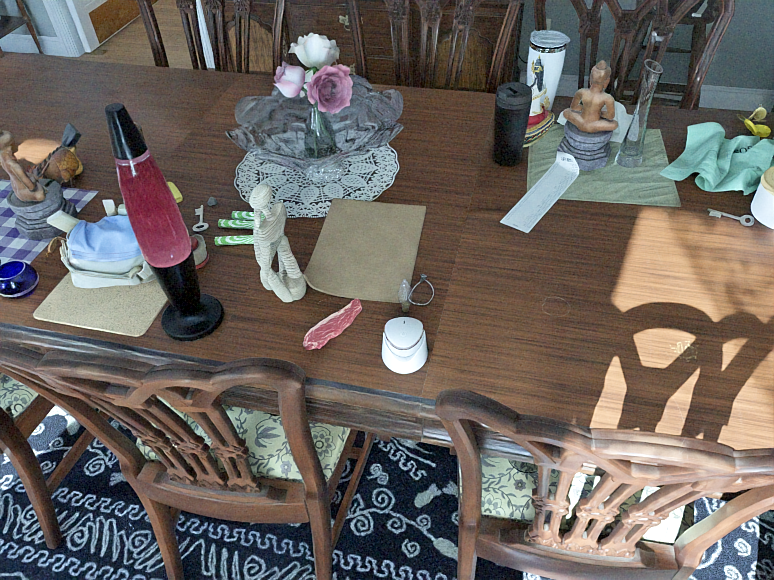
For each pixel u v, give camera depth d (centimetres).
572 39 309.4
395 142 157.6
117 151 88.8
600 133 141.7
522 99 135.7
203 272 125.7
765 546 159.4
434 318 114.5
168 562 152.0
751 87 305.0
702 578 154.5
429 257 126.4
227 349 111.0
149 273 120.1
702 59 175.7
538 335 110.7
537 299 117.0
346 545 163.5
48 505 160.2
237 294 120.8
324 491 126.7
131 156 89.2
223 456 114.4
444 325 113.2
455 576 157.0
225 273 125.2
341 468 138.3
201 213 138.7
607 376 103.8
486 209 136.8
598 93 135.9
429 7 187.9
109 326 115.5
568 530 120.4
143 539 166.7
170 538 148.9
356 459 181.3
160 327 115.4
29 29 372.6
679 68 306.9
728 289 117.0
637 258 123.9
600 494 92.5
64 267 128.3
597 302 115.9
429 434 111.6
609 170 145.4
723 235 127.9
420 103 171.2
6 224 139.1
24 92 184.5
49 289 123.8
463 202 138.9
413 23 274.6
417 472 177.6
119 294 121.4
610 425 97.2
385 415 111.7
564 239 128.8
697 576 154.9
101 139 163.8
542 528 111.6
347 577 157.7
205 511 132.0
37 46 380.2
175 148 159.3
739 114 159.4
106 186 148.4
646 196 137.9
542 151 152.1
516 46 301.9
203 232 134.7
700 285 118.0
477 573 157.3
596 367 105.2
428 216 135.8
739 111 311.7
